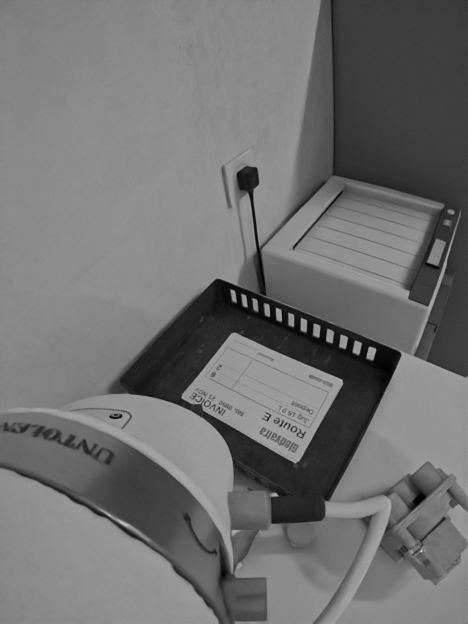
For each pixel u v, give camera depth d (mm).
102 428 66
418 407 497
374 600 333
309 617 332
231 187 625
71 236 406
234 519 86
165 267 573
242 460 479
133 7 334
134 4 332
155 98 425
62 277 416
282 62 614
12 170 312
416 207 802
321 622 70
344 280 648
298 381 552
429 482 340
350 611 329
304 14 605
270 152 702
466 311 1039
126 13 331
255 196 717
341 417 503
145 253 524
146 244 519
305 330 625
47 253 386
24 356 403
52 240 386
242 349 608
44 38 273
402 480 361
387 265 688
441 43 592
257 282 859
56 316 427
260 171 698
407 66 676
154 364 578
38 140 323
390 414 497
